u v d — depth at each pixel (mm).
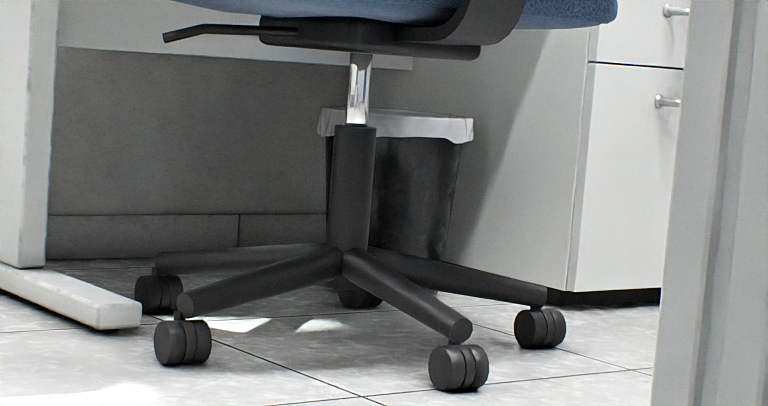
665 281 500
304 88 2588
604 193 2222
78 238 2359
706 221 489
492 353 1868
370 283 1774
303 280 1782
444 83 2444
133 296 2074
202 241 2496
